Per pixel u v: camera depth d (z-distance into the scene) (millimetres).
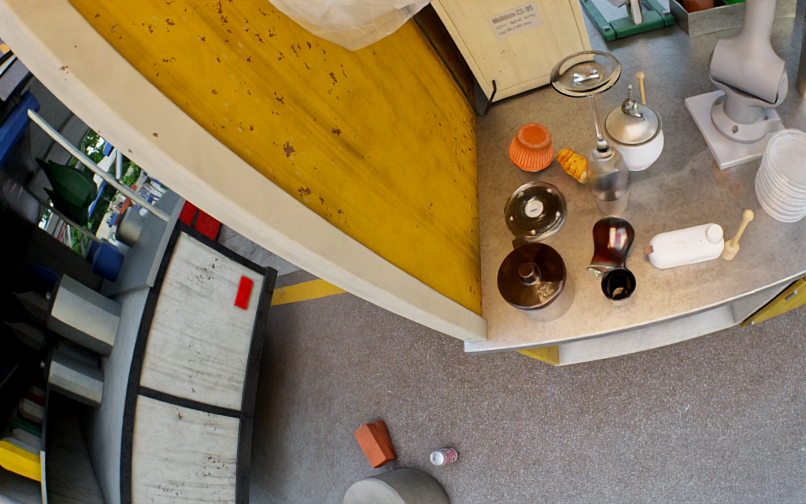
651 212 436
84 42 82
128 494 487
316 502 1130
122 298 1276
